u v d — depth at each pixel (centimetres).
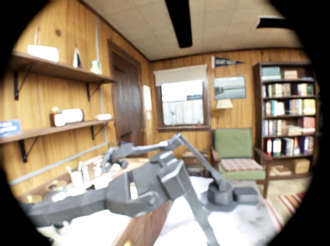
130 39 182.8
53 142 81.2
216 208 65.1
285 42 193.9
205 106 260.8
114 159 71.9
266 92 215.6
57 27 82.6
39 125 73.3
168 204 193.6
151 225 86.8
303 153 202.6
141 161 117.7
